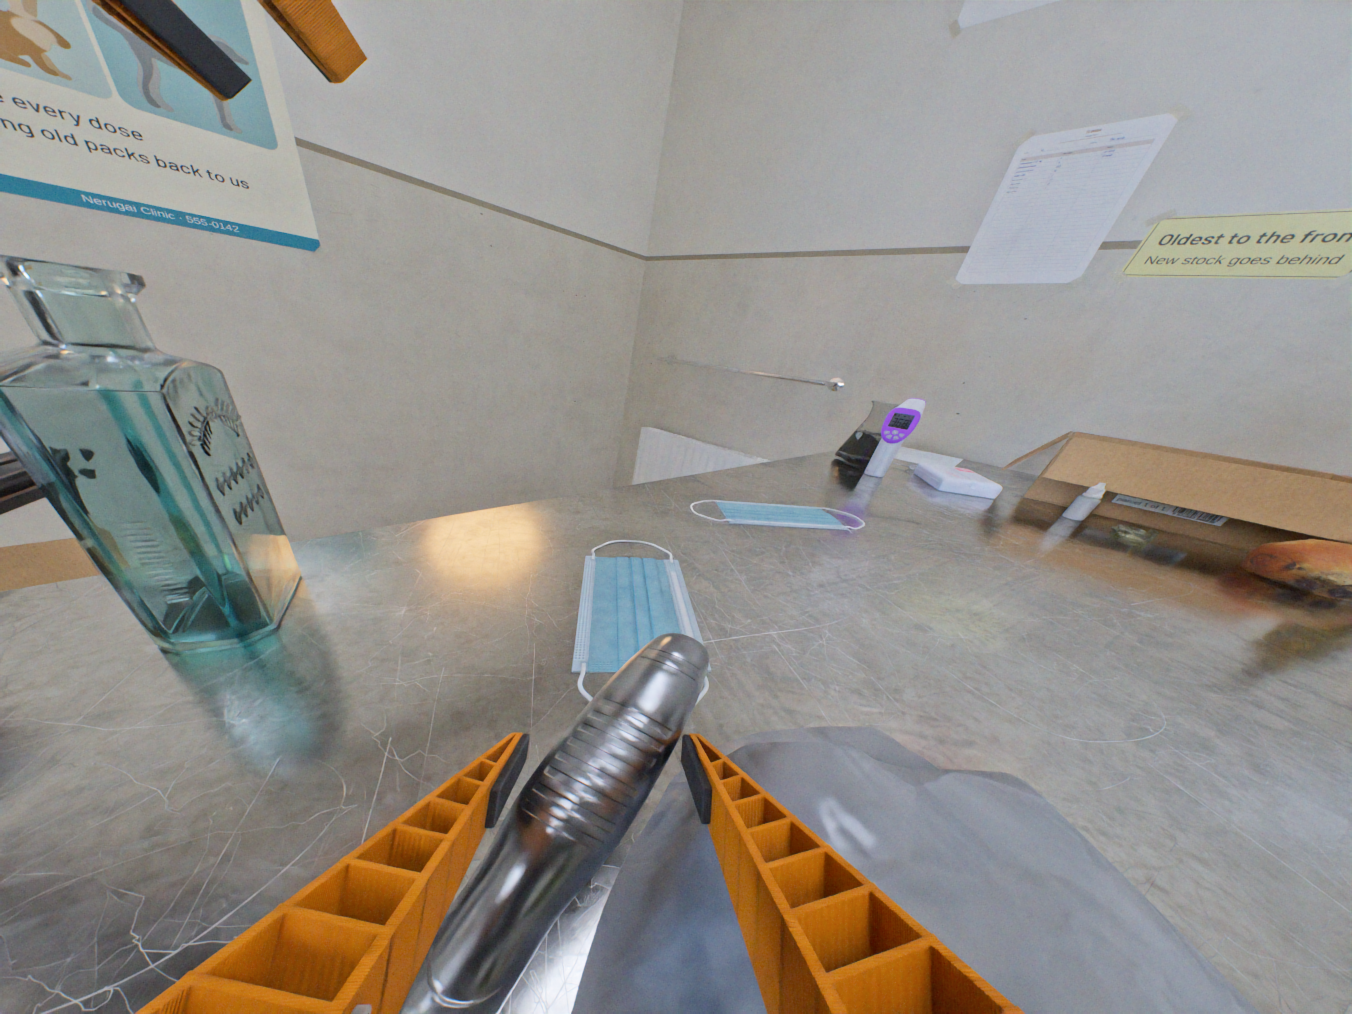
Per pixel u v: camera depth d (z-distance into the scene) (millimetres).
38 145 628
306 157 806
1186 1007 102
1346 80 580
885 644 256
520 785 149
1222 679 267
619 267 1361
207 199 755
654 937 104
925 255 932
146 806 129
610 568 298
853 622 274
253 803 133
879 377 1067
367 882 62
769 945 59
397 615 224
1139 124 698
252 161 766
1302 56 594
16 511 796
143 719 154
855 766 119
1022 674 245
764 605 280
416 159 910
